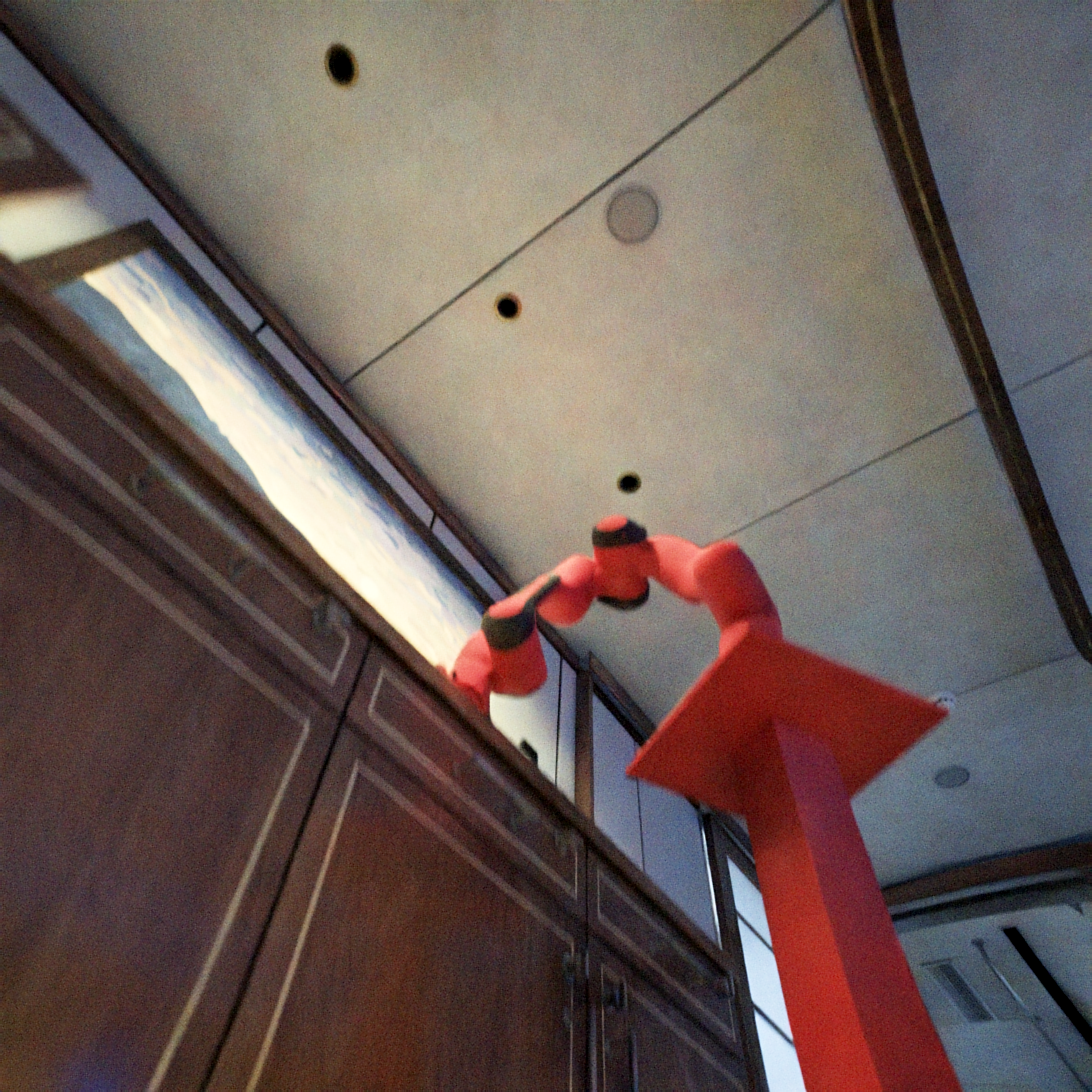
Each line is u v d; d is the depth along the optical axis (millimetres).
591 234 1876
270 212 1884
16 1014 493
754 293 1940
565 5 1615
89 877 547
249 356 1775
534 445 2227
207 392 1583
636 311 1981
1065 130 1728
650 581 2504
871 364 2034
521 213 1855
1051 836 3171
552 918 1018
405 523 2041
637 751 2781
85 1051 511
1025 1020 4007
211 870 626
